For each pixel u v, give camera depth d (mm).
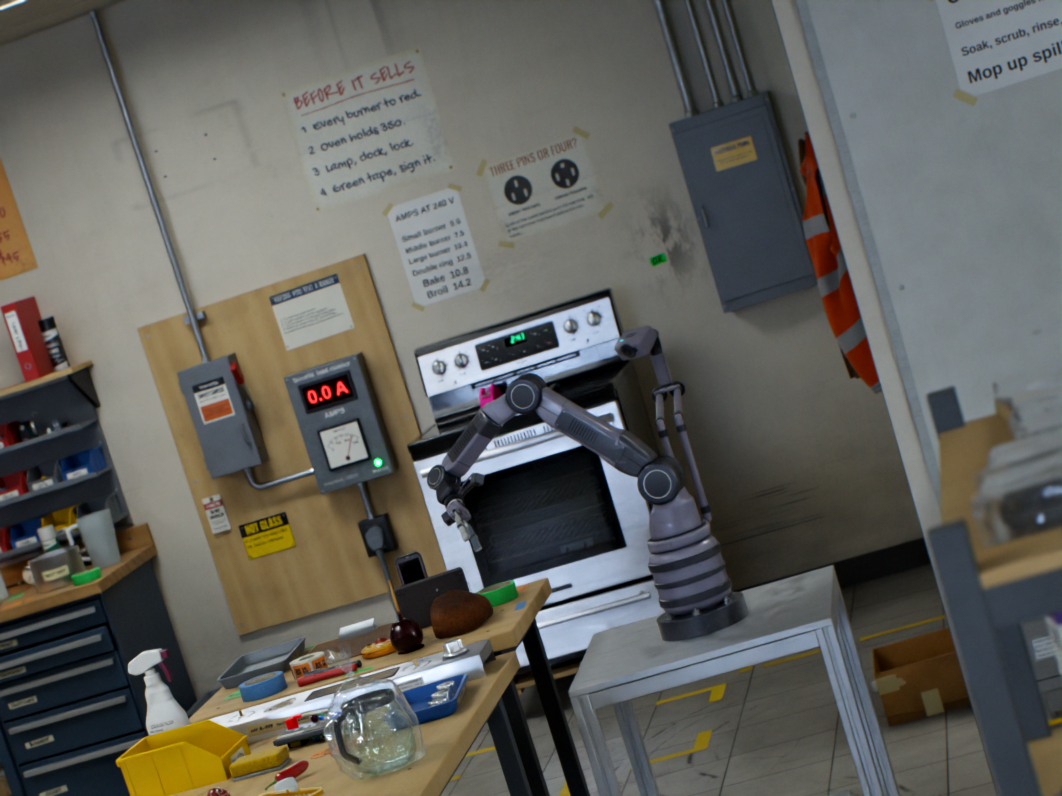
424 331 9962
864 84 5688
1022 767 2046
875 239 5756
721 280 9597
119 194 10075
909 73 5664
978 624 2028
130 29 9924
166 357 10164
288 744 5549
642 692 5721
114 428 10289
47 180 10118
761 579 9923
